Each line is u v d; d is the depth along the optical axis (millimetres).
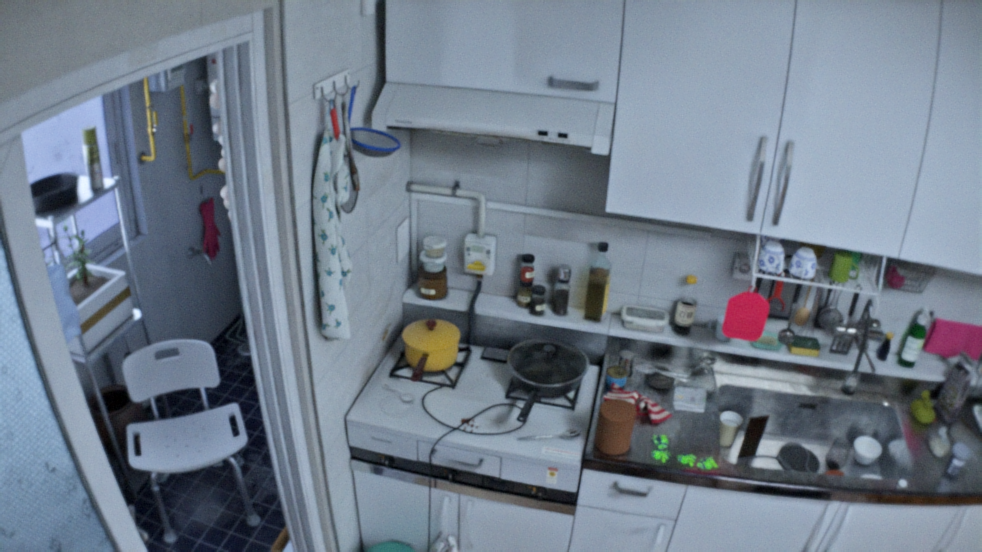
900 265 1900
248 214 1479
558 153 2132
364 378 2148
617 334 2243
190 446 2490
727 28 1564
